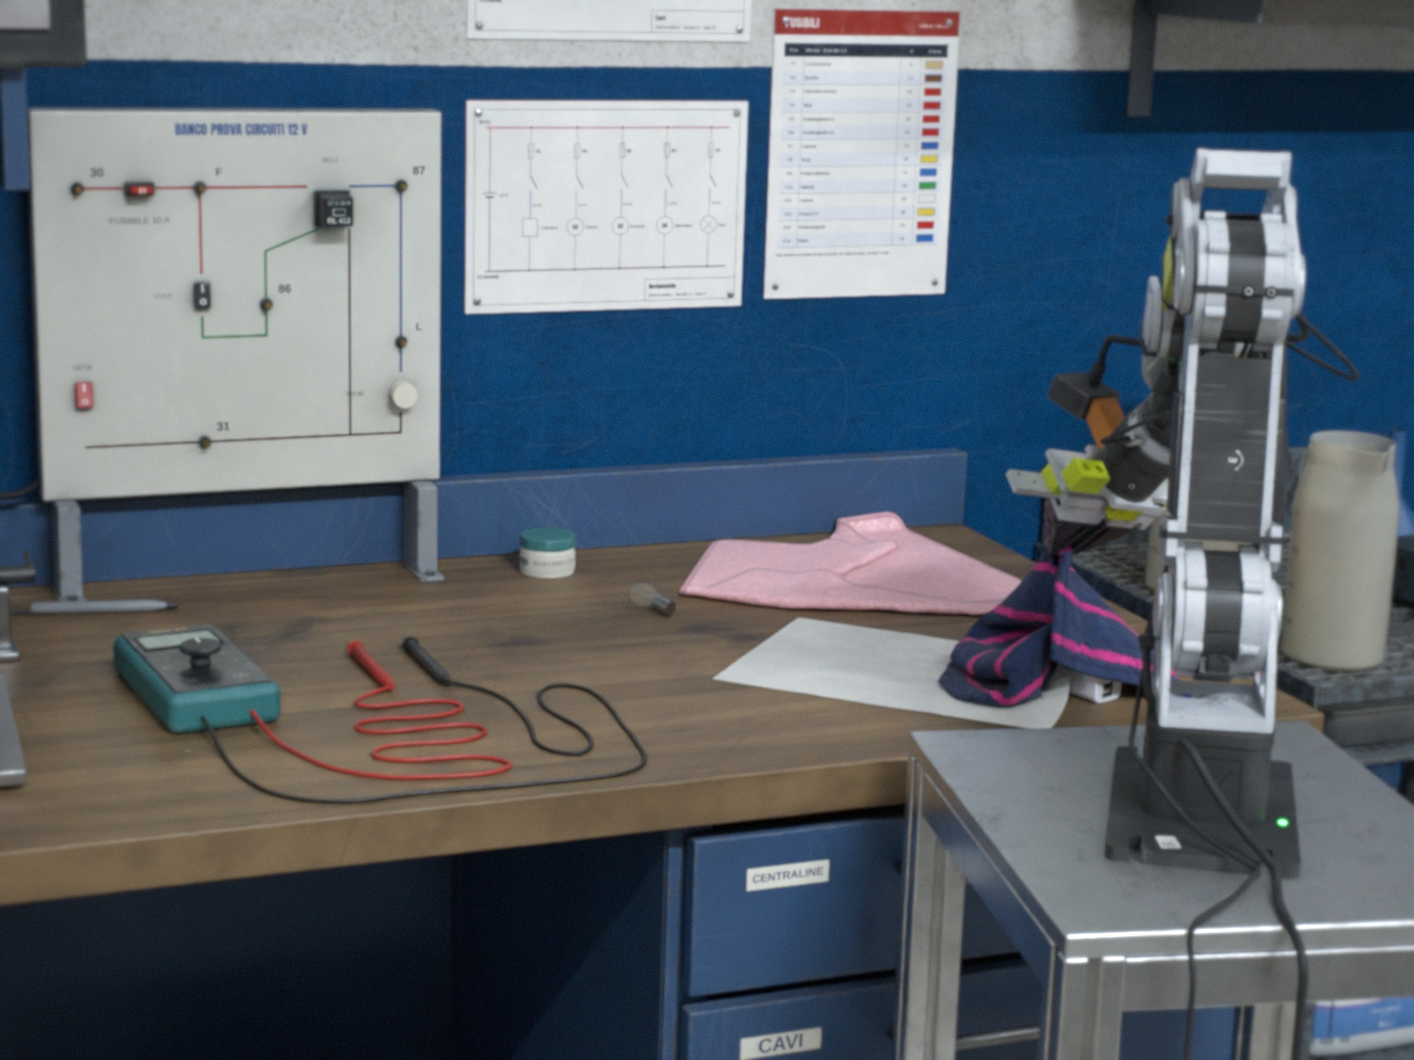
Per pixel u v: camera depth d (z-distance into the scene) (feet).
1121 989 5.010
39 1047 7.943
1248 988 5.068
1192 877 5.284
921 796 6.074
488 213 7.956
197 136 7.365
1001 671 6.739
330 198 7.450
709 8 8.065
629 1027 6.657
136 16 7.415
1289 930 5.003
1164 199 8.877
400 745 6.280
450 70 7.805
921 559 8.263
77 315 7.362
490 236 7.977
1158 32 8.704
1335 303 9.256
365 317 7.687
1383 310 9.344
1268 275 5.379
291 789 5.962
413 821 5.872
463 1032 8.317
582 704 6.664
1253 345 5.516
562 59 7.931
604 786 6.050
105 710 6.492
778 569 8.079
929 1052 6.279
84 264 7.334
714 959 6.327
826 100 8.295
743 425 8.478
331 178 7.543
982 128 8.541
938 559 8.270
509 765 6.145
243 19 7.533
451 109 7.837
